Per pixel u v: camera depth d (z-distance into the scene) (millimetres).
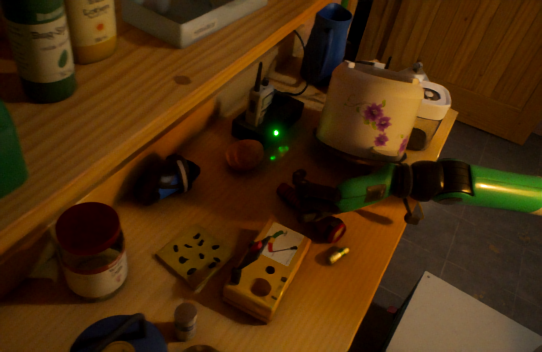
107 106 478
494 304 1908
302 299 794
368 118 924
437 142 1170
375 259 877
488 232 2199
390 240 915
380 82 904
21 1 393
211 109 1071
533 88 2526
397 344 1392
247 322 750
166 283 781
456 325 1466
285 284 758
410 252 2048
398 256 2023
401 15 2628
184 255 817
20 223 366
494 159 2617
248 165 961
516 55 2471
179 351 701
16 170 370
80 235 658
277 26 657
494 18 2420
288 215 927
